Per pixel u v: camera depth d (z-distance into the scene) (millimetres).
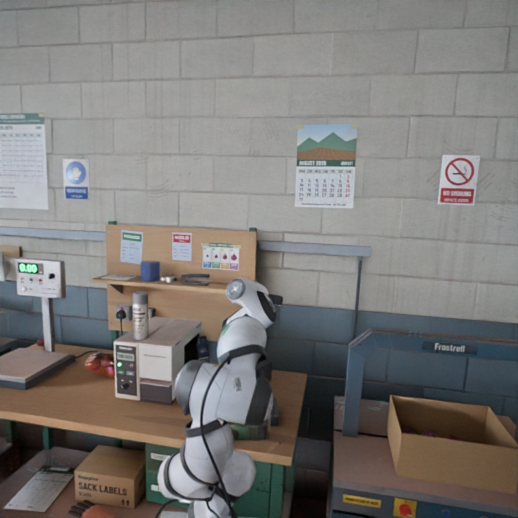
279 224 2063
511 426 1696
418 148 1873
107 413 1539
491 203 1848
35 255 2386
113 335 2263
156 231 2097
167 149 2118
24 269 1908
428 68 1811
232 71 1989
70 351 2151
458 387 2010
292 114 1963
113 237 2152
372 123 1897
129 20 2050
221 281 2068
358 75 1878
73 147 2227
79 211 2280
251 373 841
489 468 1284
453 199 1874
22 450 2618
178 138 2098
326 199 1993
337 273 2044
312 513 2174
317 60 1901
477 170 1834
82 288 2357
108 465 1957
